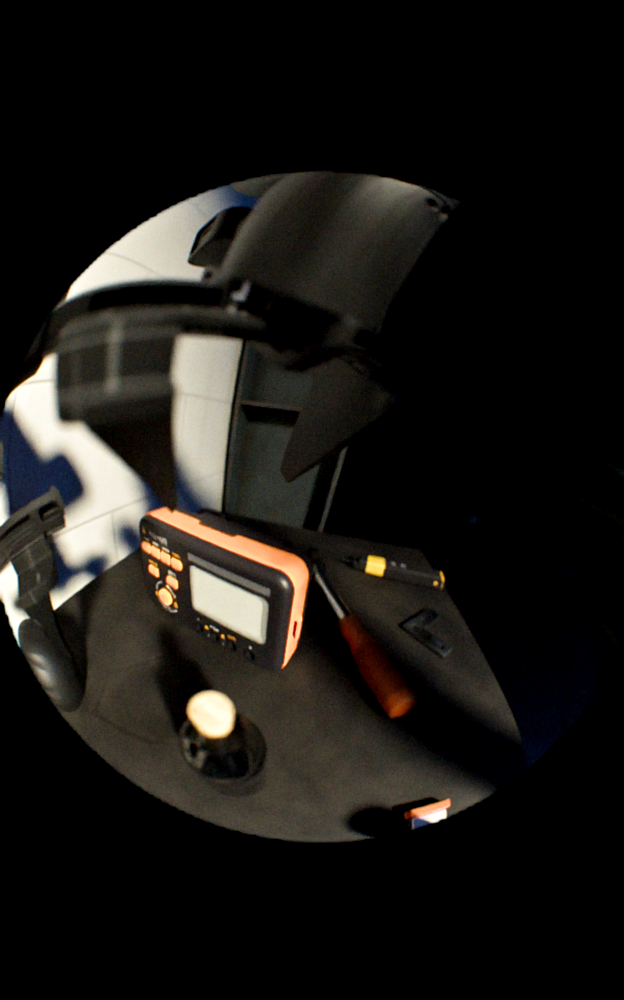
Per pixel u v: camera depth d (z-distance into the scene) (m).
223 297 0.053
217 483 0.724
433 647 0.229
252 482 0.809
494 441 10.275
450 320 8.346
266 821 0.056
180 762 0.085
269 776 0.096
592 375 5.283
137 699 0.119
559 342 5.326
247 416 0.734
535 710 0.818
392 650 0.228
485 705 0.156
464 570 2.706
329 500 0.699
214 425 0.630
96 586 0.209
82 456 0.253
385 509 4.633
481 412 10.042
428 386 10.080
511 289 4.471
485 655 1.394
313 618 0.261
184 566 0.181
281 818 0.062
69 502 0.241
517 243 1.843
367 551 0.449
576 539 5.364
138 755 0.073
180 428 0.487
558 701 0.791
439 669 0.205
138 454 0.055
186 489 0.564
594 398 7.110
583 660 1.069
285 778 0.097
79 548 0.267
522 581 2.569
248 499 0.826
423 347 9.814
